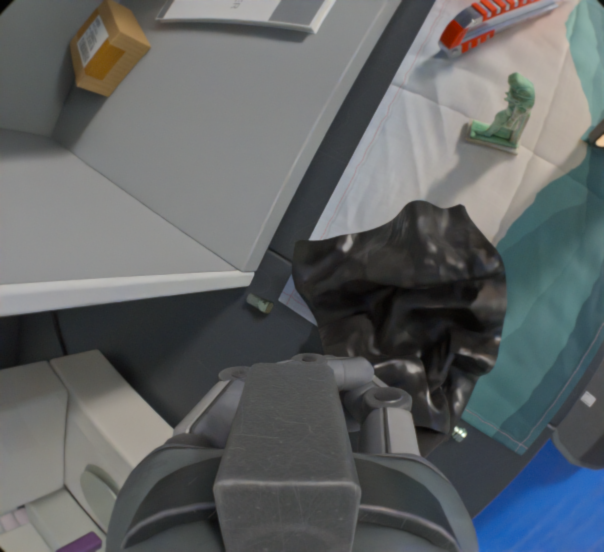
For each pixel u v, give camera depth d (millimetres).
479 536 977
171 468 57
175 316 335
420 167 239
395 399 115
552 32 181
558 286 204
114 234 210
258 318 298
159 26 301
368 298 254
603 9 150
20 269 119
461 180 229
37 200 189
